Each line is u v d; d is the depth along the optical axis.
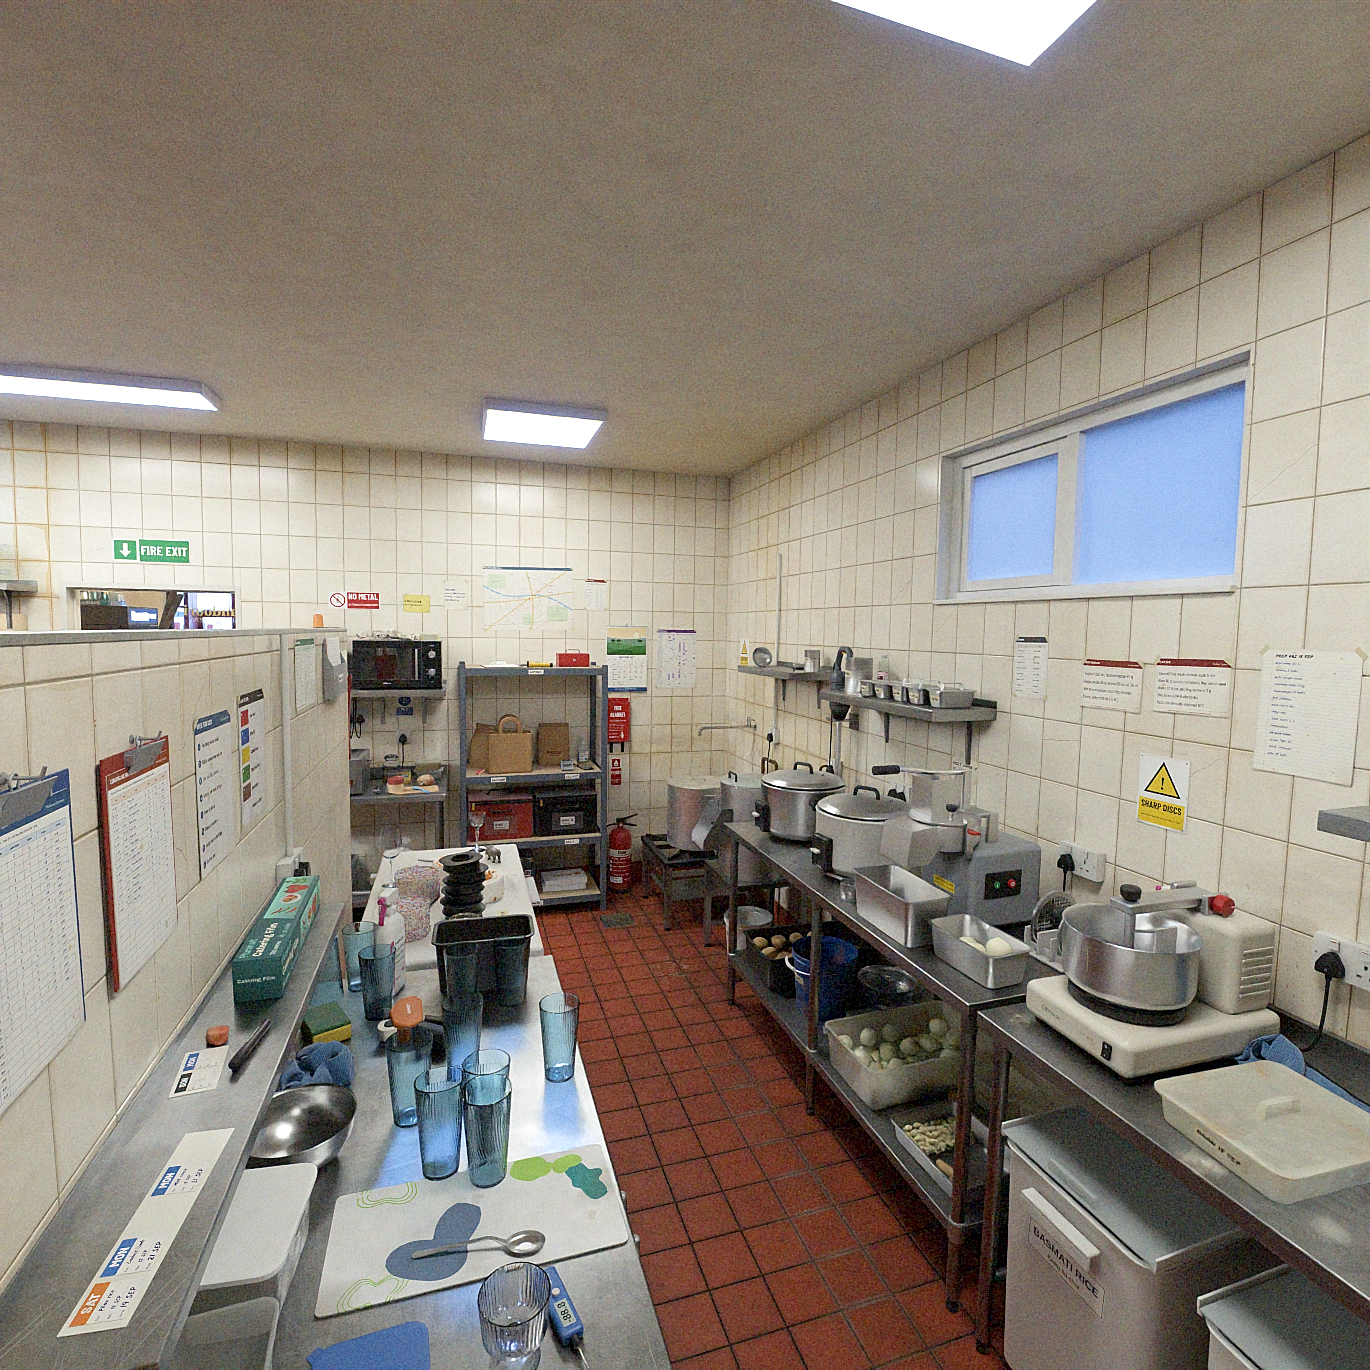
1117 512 2.198
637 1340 0.949
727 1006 3.445
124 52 1.329
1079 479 2.311
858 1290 1.942
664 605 5.041
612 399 3.399
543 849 4.906
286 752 1.870
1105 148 1.565
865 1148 2.496
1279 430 1.668
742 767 4.919
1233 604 1.776
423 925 2.214
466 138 1.578
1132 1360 1.325
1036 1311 1.550
